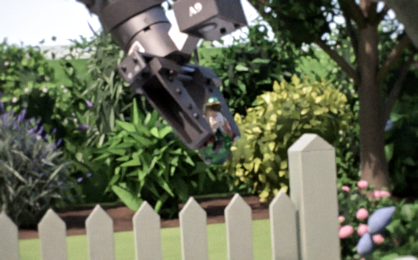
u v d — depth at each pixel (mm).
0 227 2297
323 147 2456
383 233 3373
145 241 2378
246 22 927
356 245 3719
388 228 3292
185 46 922
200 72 945
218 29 915
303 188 2445
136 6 928
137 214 2374
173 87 881
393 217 3664
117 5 929
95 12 996
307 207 2448
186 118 893
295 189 2495
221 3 891
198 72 946
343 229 3682
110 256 2359
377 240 3617
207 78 952
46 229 2323
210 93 944
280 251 2458
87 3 978
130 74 869
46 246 2323
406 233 3318
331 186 2462
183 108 871
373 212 3764
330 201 2462
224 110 942
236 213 2430
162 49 914
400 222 3309
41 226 2320
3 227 2299
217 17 882
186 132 891
